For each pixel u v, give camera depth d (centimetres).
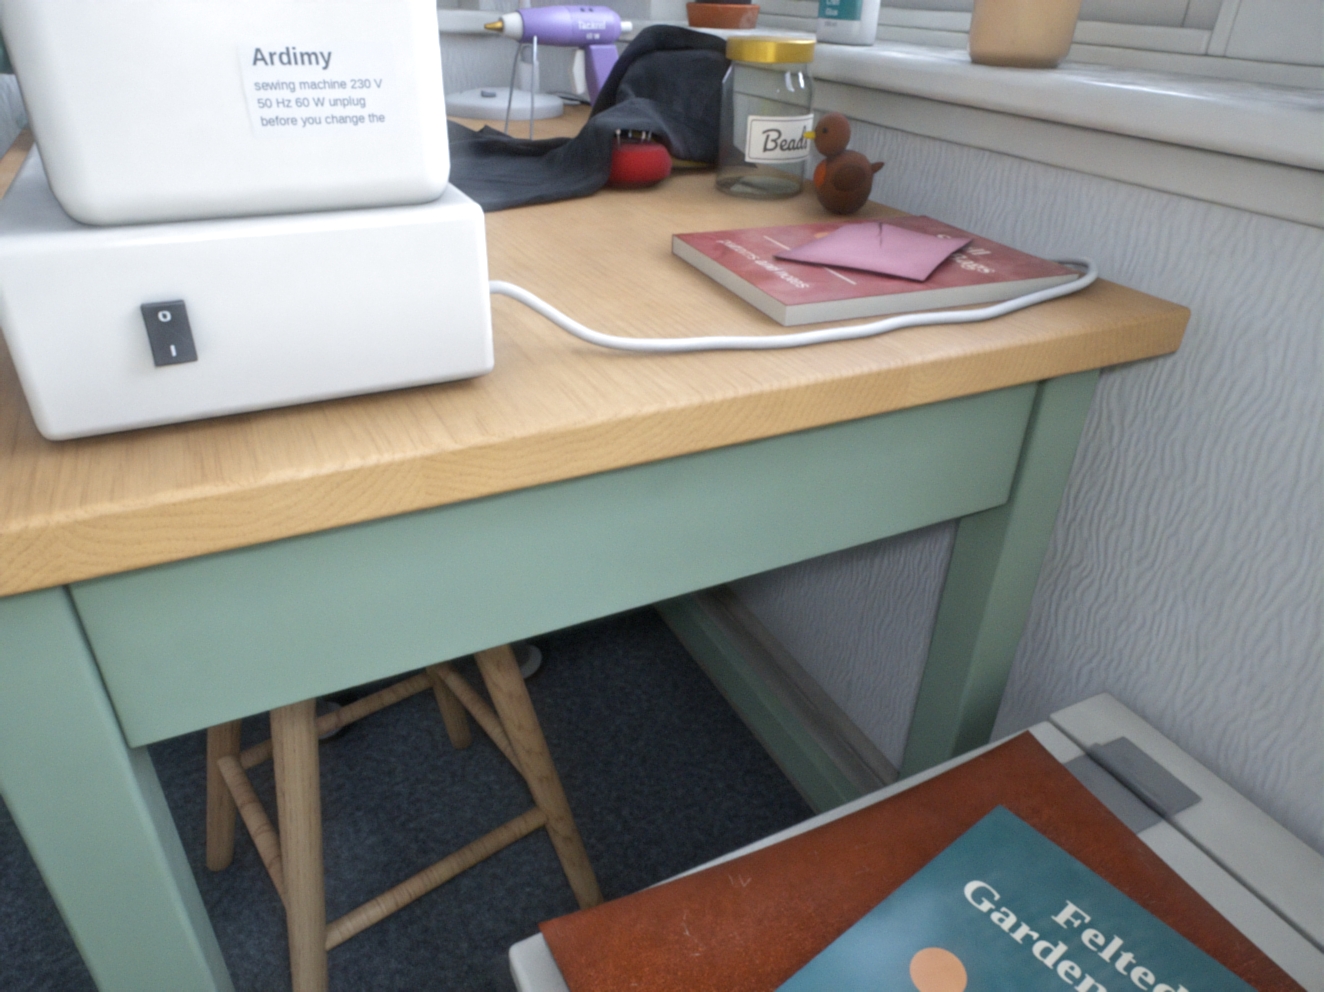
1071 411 55.1
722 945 43.5
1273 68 58.6
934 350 44.4
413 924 96.3
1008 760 55.9
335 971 91.6
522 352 42.4
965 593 63.2
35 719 34.4
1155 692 64.7
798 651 109.8
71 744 35.6
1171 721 64.0
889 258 53.6
